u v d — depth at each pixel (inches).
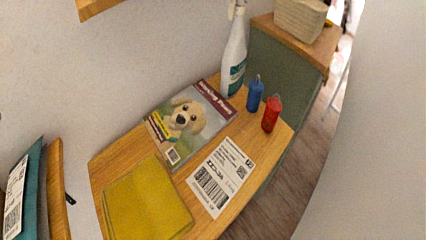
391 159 2.29
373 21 9.94
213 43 20.45
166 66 17.22
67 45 8.92
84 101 12.10
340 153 9.02
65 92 10.29
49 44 7.64
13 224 3.45
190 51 18.52
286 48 19.15
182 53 17.87
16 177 5.58
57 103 9.99
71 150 12.78
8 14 3.51
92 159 14.35
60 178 8.89
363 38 15.39
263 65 23.82
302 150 50.78
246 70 27.49
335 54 80.19
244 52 17.11
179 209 11.41
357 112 8.56
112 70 13.00
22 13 4.67
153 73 16.46
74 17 8.43
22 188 5.21
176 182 13.40
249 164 14.26
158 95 18.37
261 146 15.39
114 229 10.20
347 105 13.53
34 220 4.84
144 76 15.84
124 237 9.96
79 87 11.20
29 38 5.97
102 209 11.12
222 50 22.34
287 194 42.07
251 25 22.67
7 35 4.04
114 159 14.53
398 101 2.59
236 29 15.24
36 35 6.42
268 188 43.85
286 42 18.37
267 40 21.34
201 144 14.95
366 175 3.79
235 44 15.70
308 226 7.56
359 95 9.55
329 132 54.76
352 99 11.95
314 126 57.06
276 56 21.09
